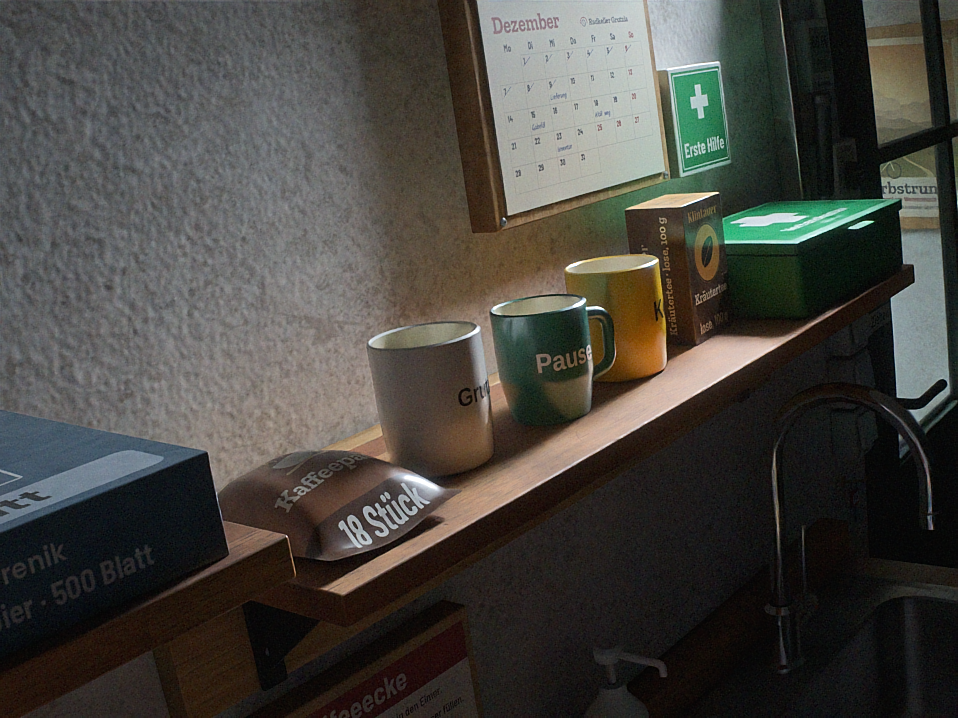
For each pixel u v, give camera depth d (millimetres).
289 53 918
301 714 914
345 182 970
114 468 514
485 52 1042
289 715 905
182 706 835
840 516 1743
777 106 1511
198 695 841
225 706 860
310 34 933
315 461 773
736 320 1176
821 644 1428
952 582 1525
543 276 1171
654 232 1094
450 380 827
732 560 1491
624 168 1211
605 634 1283
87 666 469
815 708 1358
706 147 1333
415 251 1035
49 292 773
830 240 1166
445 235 1063
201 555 521
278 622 861
